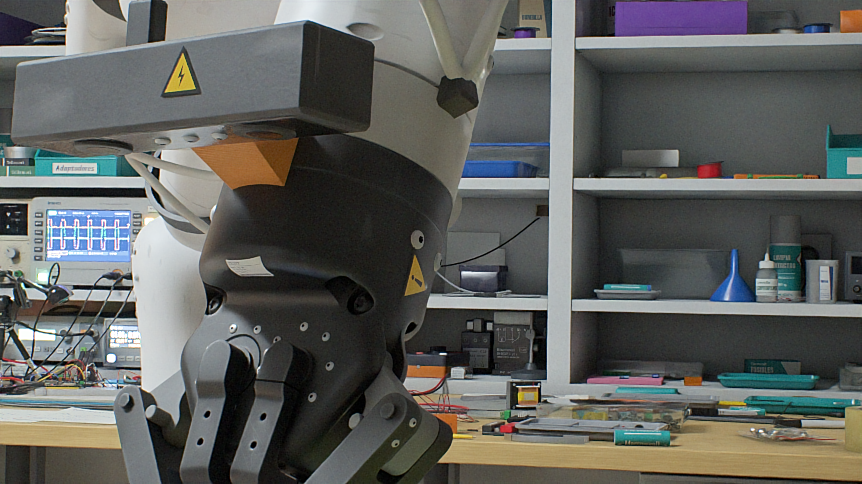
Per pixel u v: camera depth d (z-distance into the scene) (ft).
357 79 1.526
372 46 1.545
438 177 1.752
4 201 9.641
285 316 1.724
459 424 7.202
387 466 1.593
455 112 1.768
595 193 9.202
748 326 9.685
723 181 8.605
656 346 9.804
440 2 1.780
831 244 9.458
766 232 9.672
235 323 1.763
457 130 1.783
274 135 1.557
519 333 9.347
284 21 1.809
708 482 6.427
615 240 9.869
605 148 9.892
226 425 1.691
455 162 1.785
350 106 1.517
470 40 1.805
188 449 1.691
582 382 8.915
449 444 1.620
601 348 9.877
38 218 9.521
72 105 1.657
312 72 1.477
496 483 10.089
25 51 9.508
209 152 1.691
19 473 9.113
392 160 1.710
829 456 6.227
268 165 1.668
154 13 1.661
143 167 3.325
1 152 10.470
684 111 9.791
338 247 1.662
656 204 9.818
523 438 6.523
